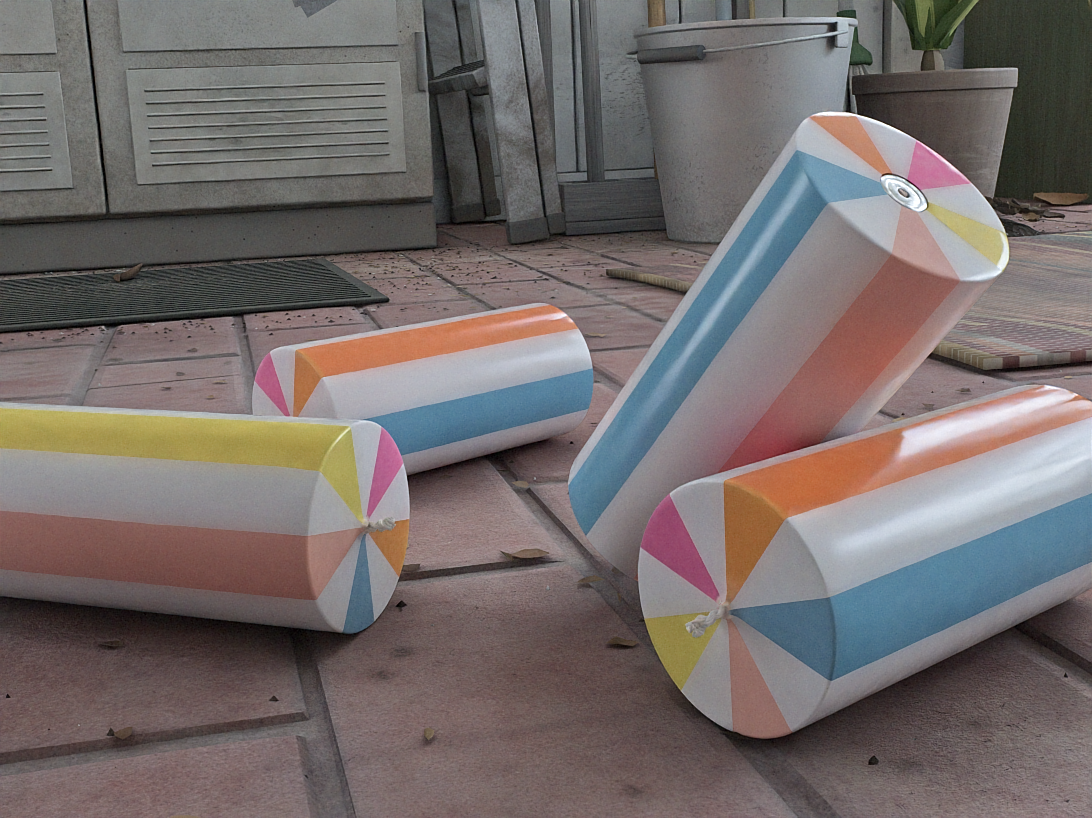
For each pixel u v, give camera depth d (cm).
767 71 154.8
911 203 36.3
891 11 224.9
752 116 156.6
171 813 31.8
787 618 32.3
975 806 30.7
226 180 163.0
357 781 33.1
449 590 46.2
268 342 101.8
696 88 157.6
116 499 41.6
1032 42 209.3
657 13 185.1
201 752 34.8
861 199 35.2
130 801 32.4
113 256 163.4
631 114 219.4
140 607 43.4
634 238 174.7
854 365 36.5
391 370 57.2
